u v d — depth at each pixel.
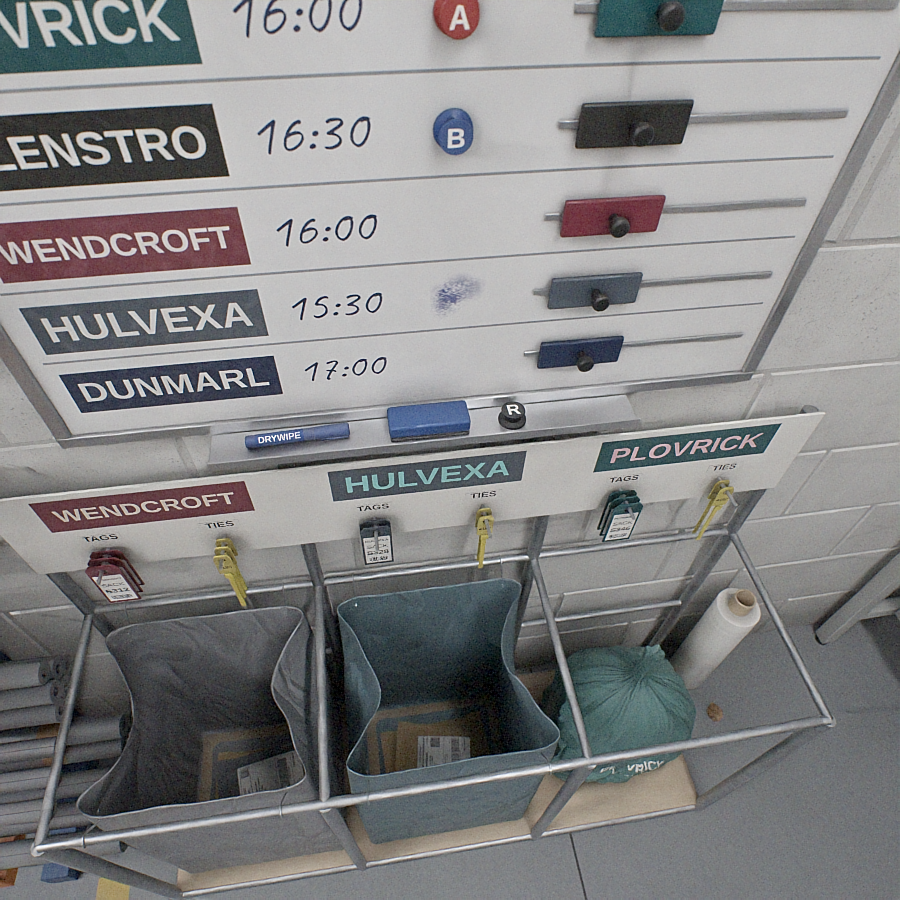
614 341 0.846
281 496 0.954
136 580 1.043
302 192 0.639
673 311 0.837
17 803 0.996
